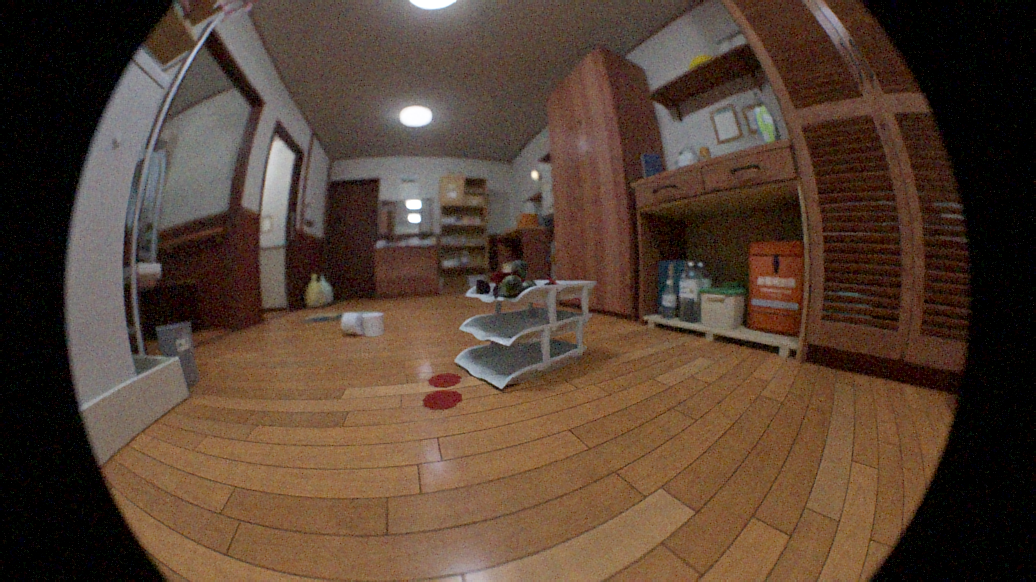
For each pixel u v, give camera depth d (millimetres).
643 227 1304
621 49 1503
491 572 172
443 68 1806
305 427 401
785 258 677
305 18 657
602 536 214
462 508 275
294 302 2286
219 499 117
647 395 578
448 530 232
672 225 1412
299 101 1602
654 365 769
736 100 887
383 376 744
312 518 189
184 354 345
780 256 699
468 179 3870
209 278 1084
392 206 3632
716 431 371
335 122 2259
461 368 841
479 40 1479
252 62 647
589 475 336
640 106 1434
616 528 223
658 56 1271
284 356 827
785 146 482
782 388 431
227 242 1112
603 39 1414
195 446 173
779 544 90
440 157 3903
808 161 404
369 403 561
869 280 263
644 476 310
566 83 1748
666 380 646
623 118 1370
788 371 503
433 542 209
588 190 1732
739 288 988
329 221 3324
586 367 813
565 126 1878
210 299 1099
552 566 179
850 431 161
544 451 410
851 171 257
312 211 2715
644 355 875
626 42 1397
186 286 872
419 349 1054
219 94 757
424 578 152
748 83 758
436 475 341
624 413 512
